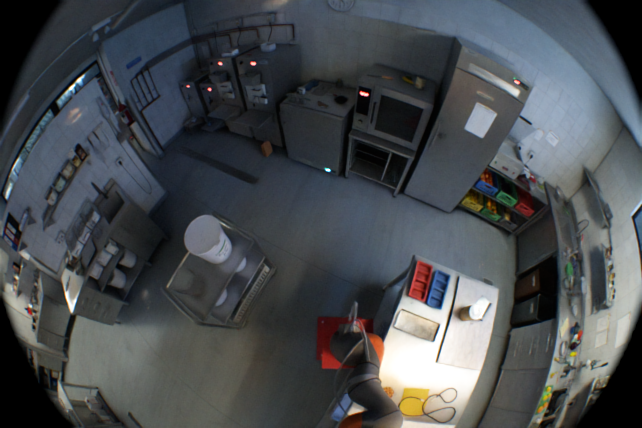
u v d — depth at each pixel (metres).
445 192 2.194
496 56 1.171
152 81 2.353
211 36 2.447
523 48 0.933
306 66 2.451
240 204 2.593
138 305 1.750
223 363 1.554
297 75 2.492
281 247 2.285
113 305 1.428
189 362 1.497
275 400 1.383
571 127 1.026
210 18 2.130
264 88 2.201
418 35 1.531
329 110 2.114
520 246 2.059
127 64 1.726
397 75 1.863
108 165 1.541
